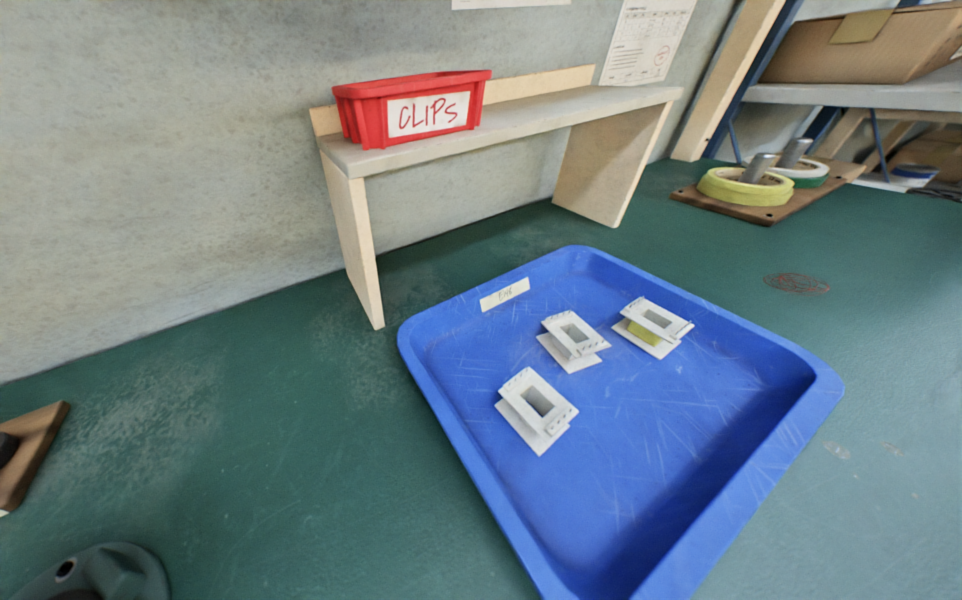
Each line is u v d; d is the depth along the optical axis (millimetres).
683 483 191
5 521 215
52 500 224
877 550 164
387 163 227
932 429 207
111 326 350
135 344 352
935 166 1440
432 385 242
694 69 589
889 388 232
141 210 304
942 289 305
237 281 391
